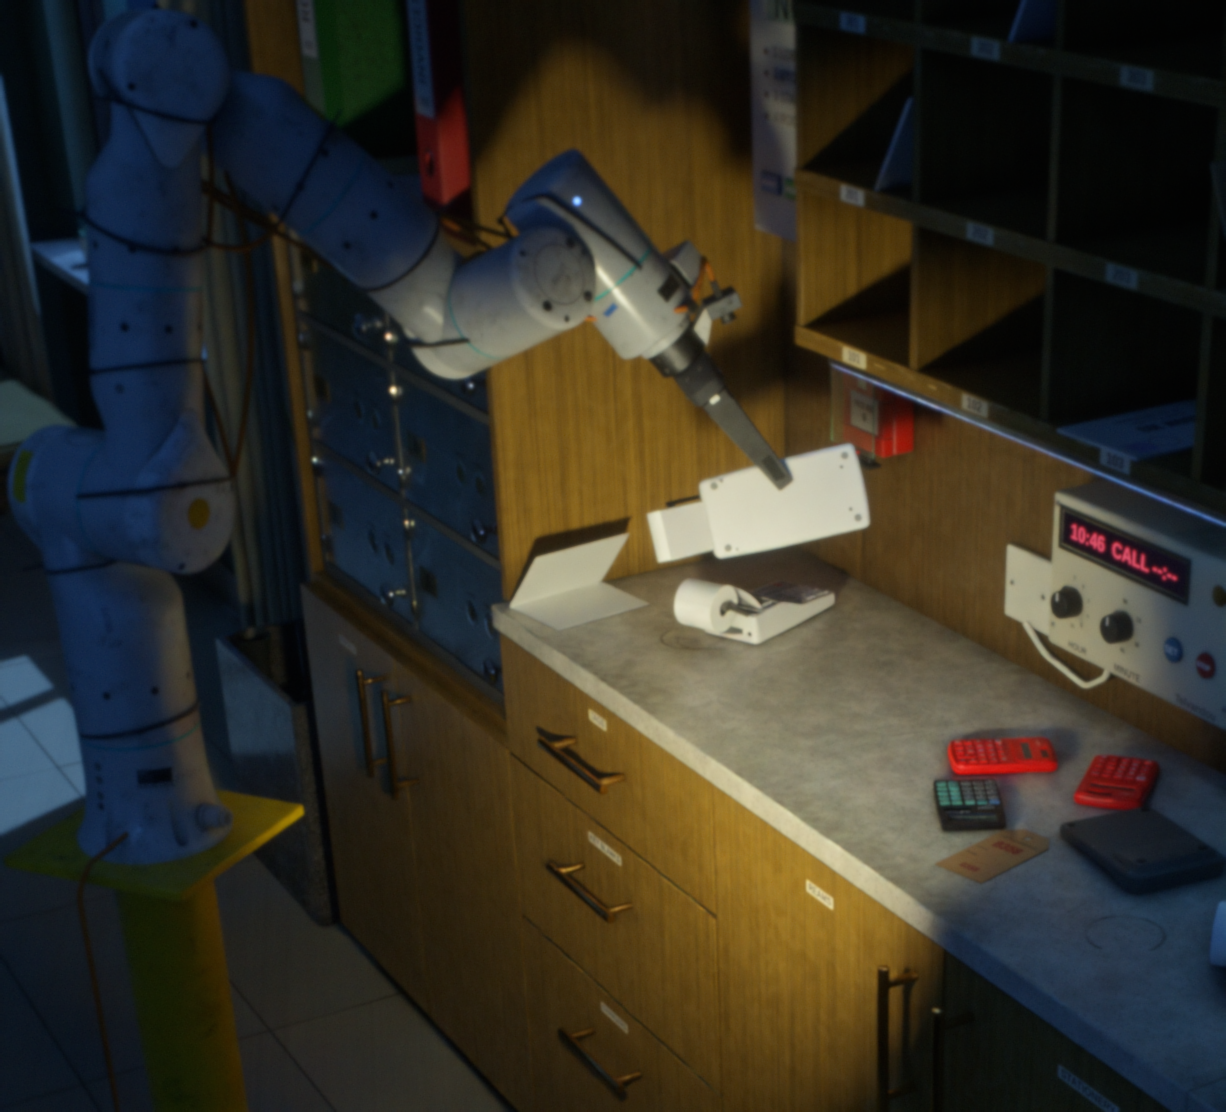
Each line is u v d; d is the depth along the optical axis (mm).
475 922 3336
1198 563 2275
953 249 2266
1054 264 2066
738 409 2406
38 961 4035
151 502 2181
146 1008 2521
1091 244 2054
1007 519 2681
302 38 3232
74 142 5778
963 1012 2214
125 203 2110
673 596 2966
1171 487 2008
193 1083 2559
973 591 2781
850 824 2374
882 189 2279
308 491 3553
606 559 2962
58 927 4143
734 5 2785
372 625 3438
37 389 5890
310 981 3954
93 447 2233
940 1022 2177
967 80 2196
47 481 2240
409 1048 3756
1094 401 2158
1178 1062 1960
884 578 2947
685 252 2368
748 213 2909
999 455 2662
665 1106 2907
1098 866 2281
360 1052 3748
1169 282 1940
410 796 3437
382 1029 3810
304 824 4031
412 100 3287
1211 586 2268
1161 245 2045
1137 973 2094
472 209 2920
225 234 4320
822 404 2966
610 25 2717
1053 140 2026
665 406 2962
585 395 2898
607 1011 2990
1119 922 2179
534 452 2895
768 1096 2639
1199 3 2034
